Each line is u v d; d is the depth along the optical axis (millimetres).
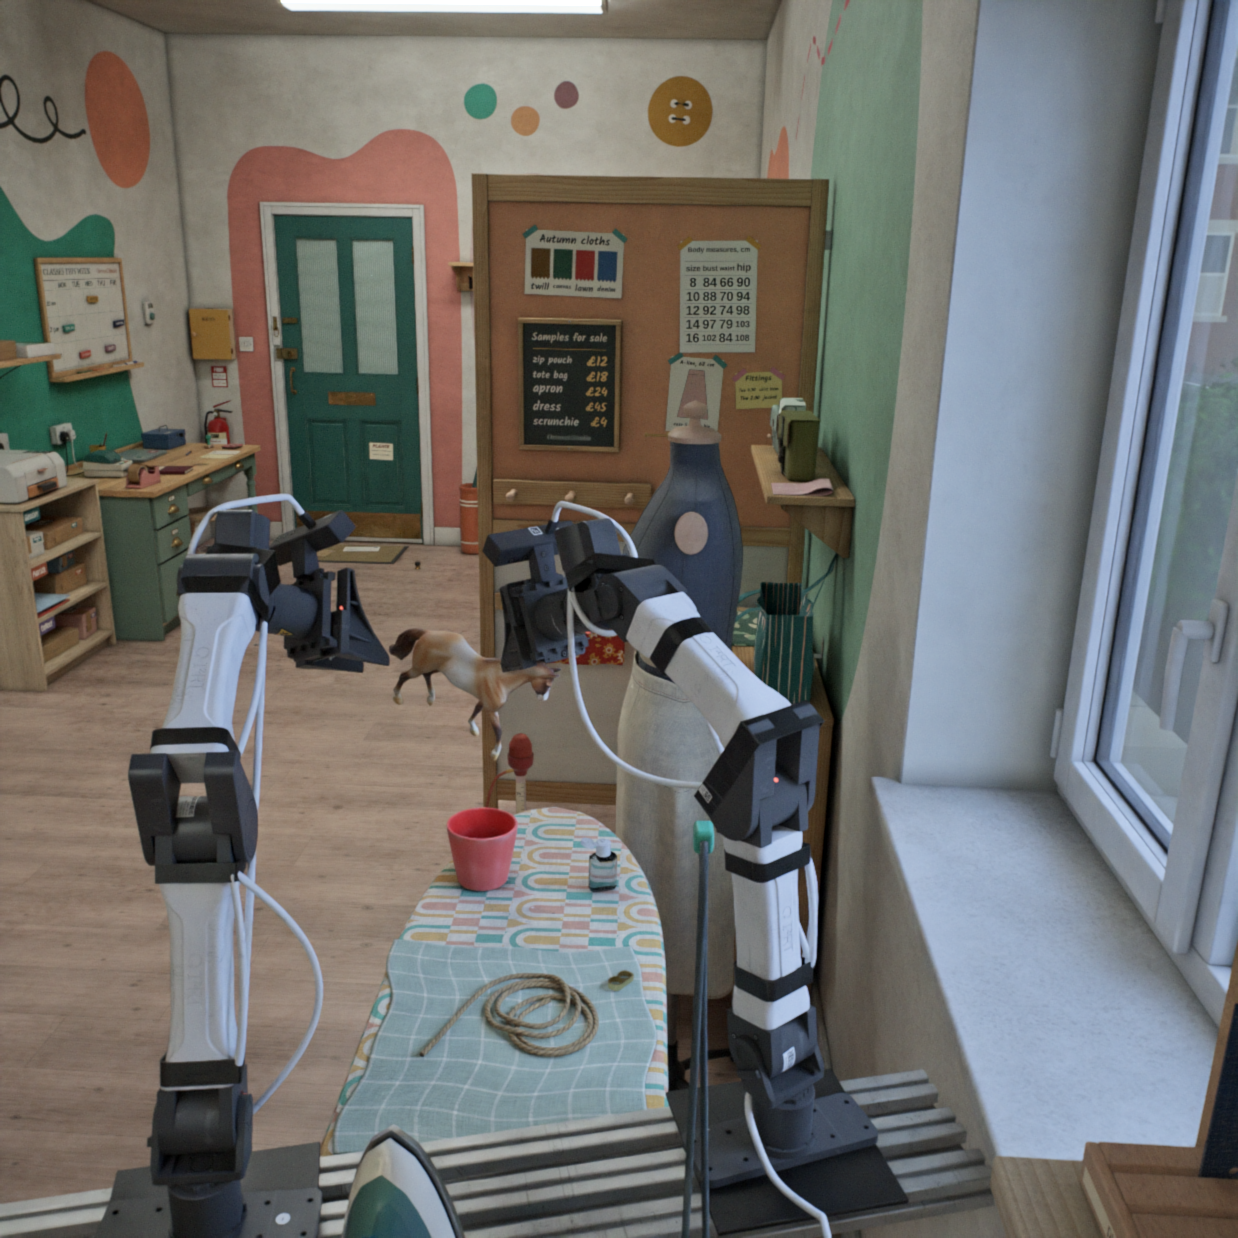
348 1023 2853
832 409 2973
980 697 1855
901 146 2104
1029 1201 550
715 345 3220
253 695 1132
